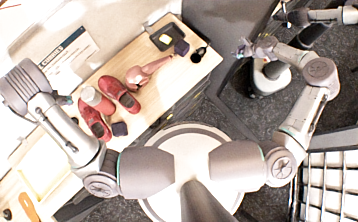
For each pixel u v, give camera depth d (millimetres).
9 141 854
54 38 658
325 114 733
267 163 373
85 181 378
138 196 380
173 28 1026
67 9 605
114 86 896
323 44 534
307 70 428
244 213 1642
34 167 892
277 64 793
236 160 368
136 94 958
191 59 981
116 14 804
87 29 750
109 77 938
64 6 587
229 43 1004
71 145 339
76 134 354
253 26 771
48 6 529
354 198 961
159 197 370
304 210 1480
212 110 1954
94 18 732
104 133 841
